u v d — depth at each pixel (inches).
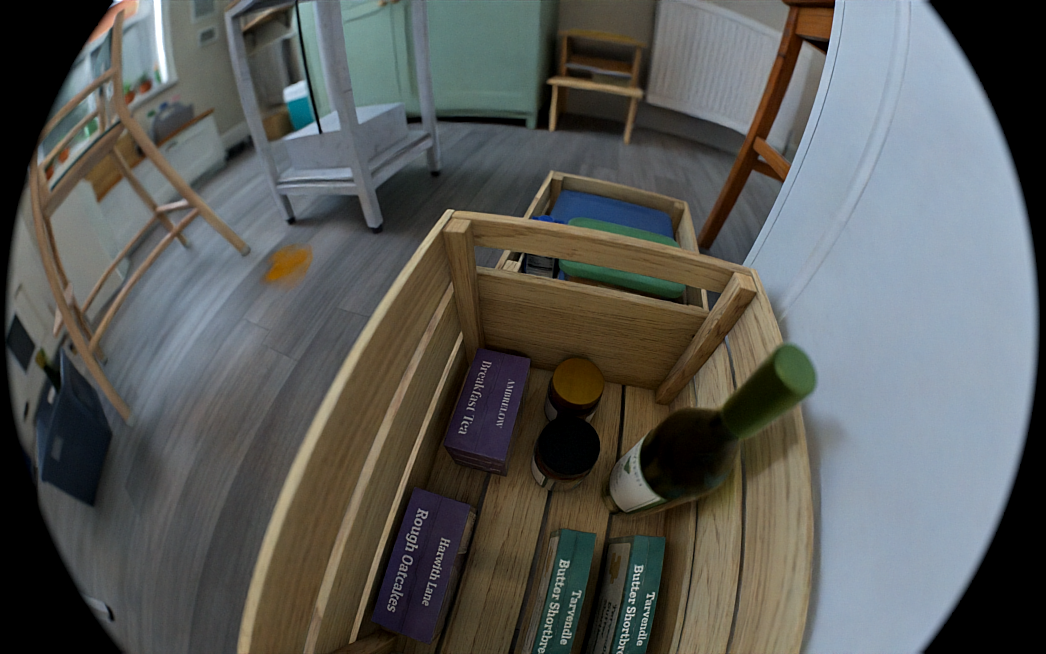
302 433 15.25
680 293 15.21
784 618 3.34
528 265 20.42
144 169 28.50
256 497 12.25
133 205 28.68
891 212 4.10
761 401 5.16
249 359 18.14
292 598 4.35
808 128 7.42
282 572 4.27
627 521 12.84
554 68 49.31
